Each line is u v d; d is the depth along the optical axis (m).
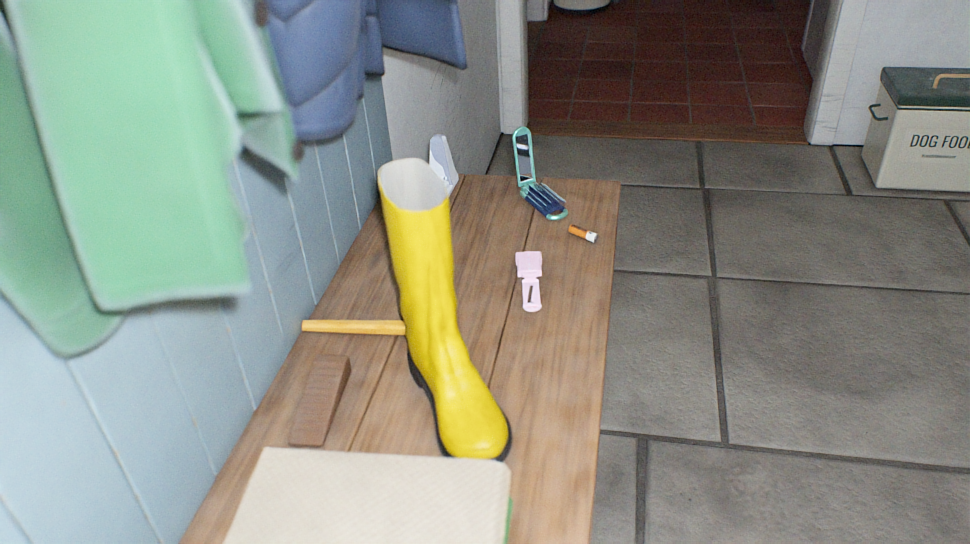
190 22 0.393
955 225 1.960
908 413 1.451
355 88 0.753
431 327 0.826
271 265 0.914
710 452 1.399
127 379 0.658
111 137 0.411
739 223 2.016
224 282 0.469
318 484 0.724
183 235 0.446
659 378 1.561
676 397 1.515
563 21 3.435
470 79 2.010
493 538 0.671
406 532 0.675
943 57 2.145
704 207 2.095
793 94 2.668
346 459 0.747
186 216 0.439
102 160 0.418
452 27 0.880
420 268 0.788
